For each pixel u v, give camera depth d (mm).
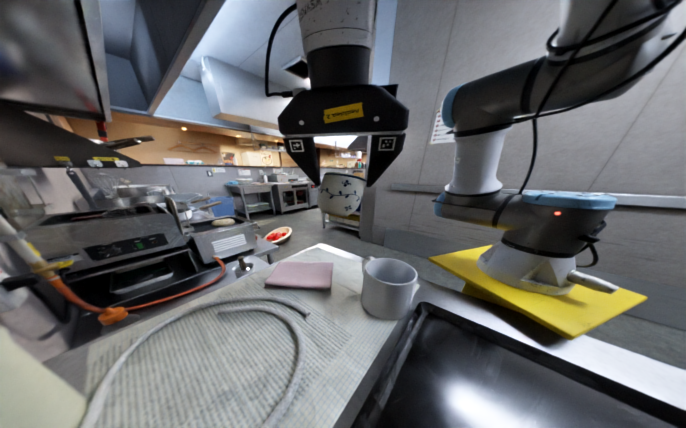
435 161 1391
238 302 304
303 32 143
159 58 1396
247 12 1393
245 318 271
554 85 184
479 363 205
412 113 1376
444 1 1069
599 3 131
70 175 693
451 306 294
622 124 849
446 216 393
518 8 917
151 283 741
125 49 1806
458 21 1062
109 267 634
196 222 1014
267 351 221
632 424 155
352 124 189
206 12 789
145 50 1535
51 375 145
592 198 231
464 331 245
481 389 180
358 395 178
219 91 2085
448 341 231
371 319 269
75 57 494
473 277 326
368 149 1706
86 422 154
